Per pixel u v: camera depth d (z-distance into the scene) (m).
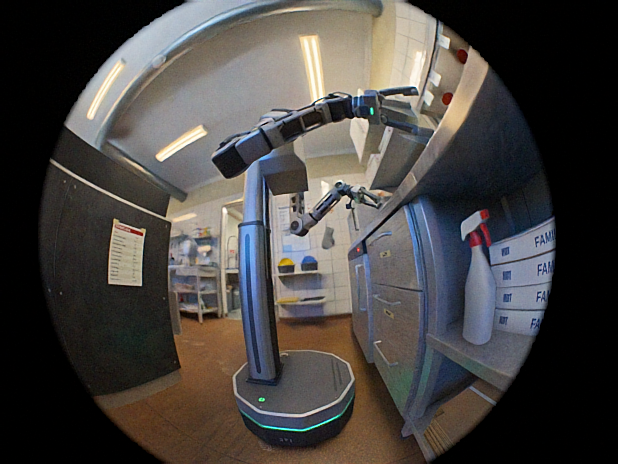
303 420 0.252
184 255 2.539
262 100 1.510
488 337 0.090
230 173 0.348
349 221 2.177
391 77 0.748
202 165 2.536
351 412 0.355
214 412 0.367
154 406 0.213
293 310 2.179
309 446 0.216
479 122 0.066
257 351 0.480
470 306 0.161
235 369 0.842
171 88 0.889
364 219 1.580
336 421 0.275
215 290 2.403
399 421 0.227
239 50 0.744
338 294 2.112
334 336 1.431
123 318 0.363
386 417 0.285
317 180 2.555
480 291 0.138
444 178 0.229
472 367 0.076
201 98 1.235
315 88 1.339
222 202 2.846
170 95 0.979
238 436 0.246
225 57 0.786
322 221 2.386
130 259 0.489
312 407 0.297
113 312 0.316
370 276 0.764
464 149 0.131
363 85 1.256
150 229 0.641
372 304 0.740
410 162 0.994
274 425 0.251
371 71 0.980
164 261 0.725
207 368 0.784
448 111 0.103
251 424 0.280
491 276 0.125
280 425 0.250
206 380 0.634
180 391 0.437
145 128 1.241
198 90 1.102
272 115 0.443
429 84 0.358
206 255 2.664
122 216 0.451
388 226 0.485
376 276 0.663
